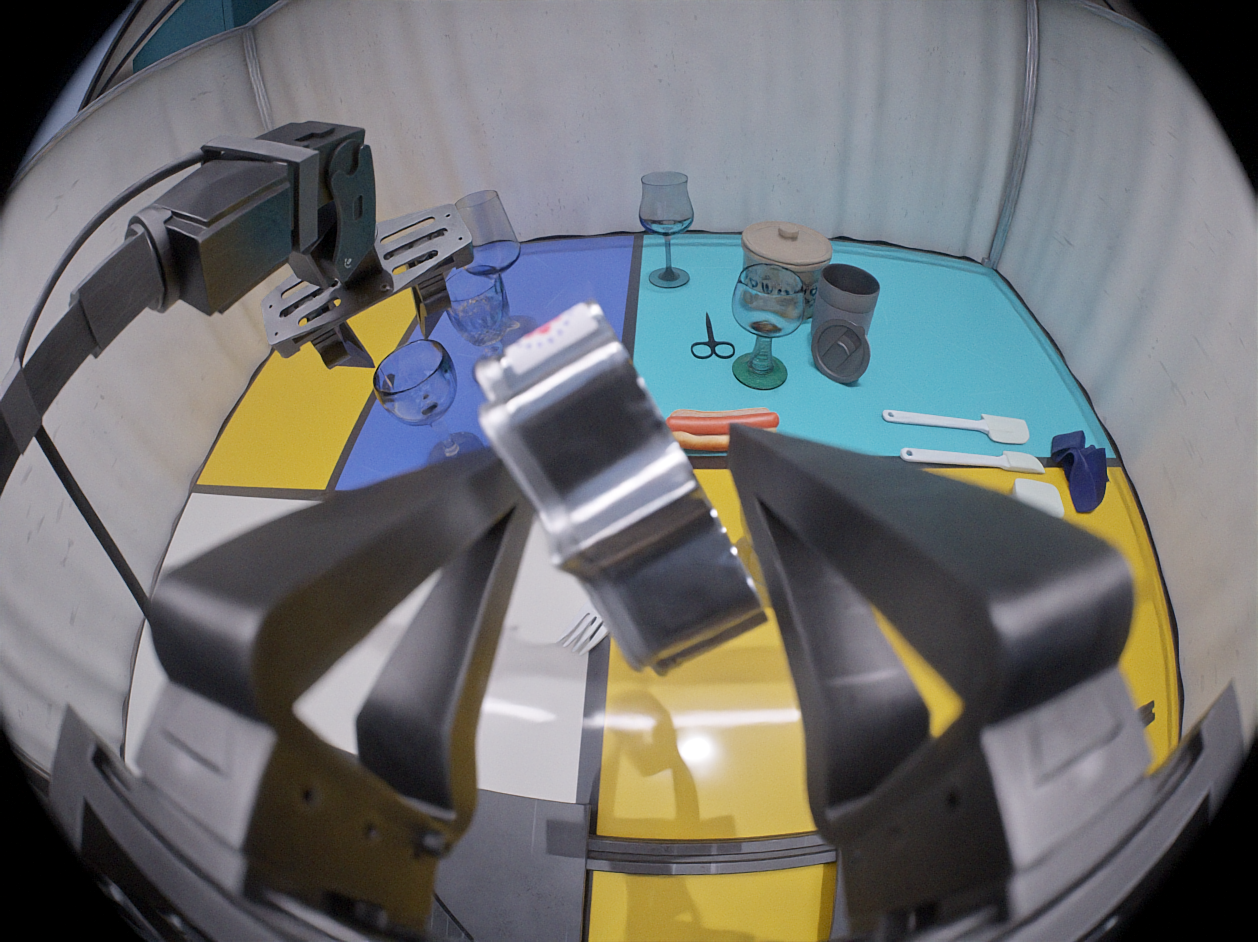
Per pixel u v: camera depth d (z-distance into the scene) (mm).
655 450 77
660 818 320
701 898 269
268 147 113
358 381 691
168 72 238
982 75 468
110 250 314
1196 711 159
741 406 585
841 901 224
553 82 645
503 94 664
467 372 670
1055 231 558
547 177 814
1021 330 665
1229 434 190
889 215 804
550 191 840
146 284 83
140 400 462
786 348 647
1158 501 371
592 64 616
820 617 64
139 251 75
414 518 51
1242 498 157
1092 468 445
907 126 629
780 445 71
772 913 250
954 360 617
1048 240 591
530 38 567
